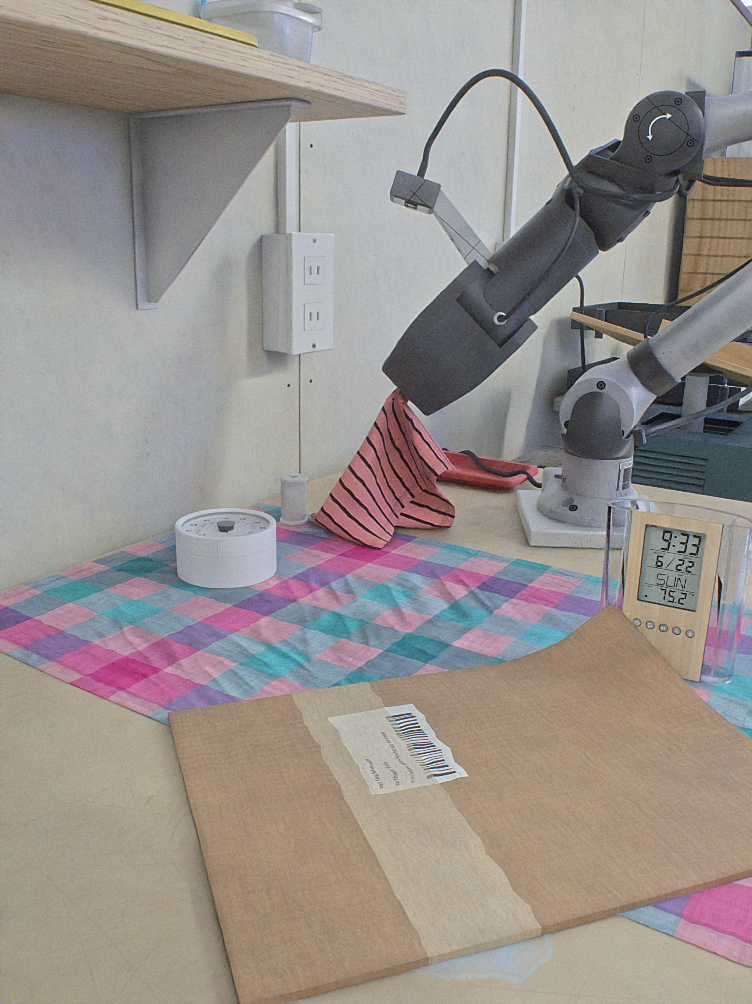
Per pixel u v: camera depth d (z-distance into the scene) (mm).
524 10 1249
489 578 709
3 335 647
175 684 529
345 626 616
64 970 317
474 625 621
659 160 715
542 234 751
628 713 497
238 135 667
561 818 404
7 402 660
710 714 493
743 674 554
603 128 1626
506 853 380
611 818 404
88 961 322
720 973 322
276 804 411
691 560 532
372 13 963
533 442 1580
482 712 496
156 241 737
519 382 1482
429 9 1059
